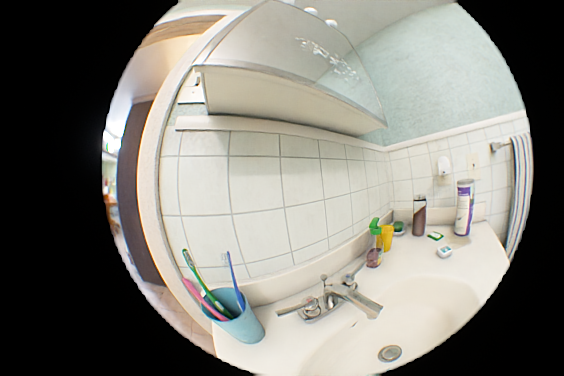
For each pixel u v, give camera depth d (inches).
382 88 22.04
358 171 16.23
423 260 7.51
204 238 5.12
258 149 8.89
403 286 6.10
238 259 6.22
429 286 4.37
